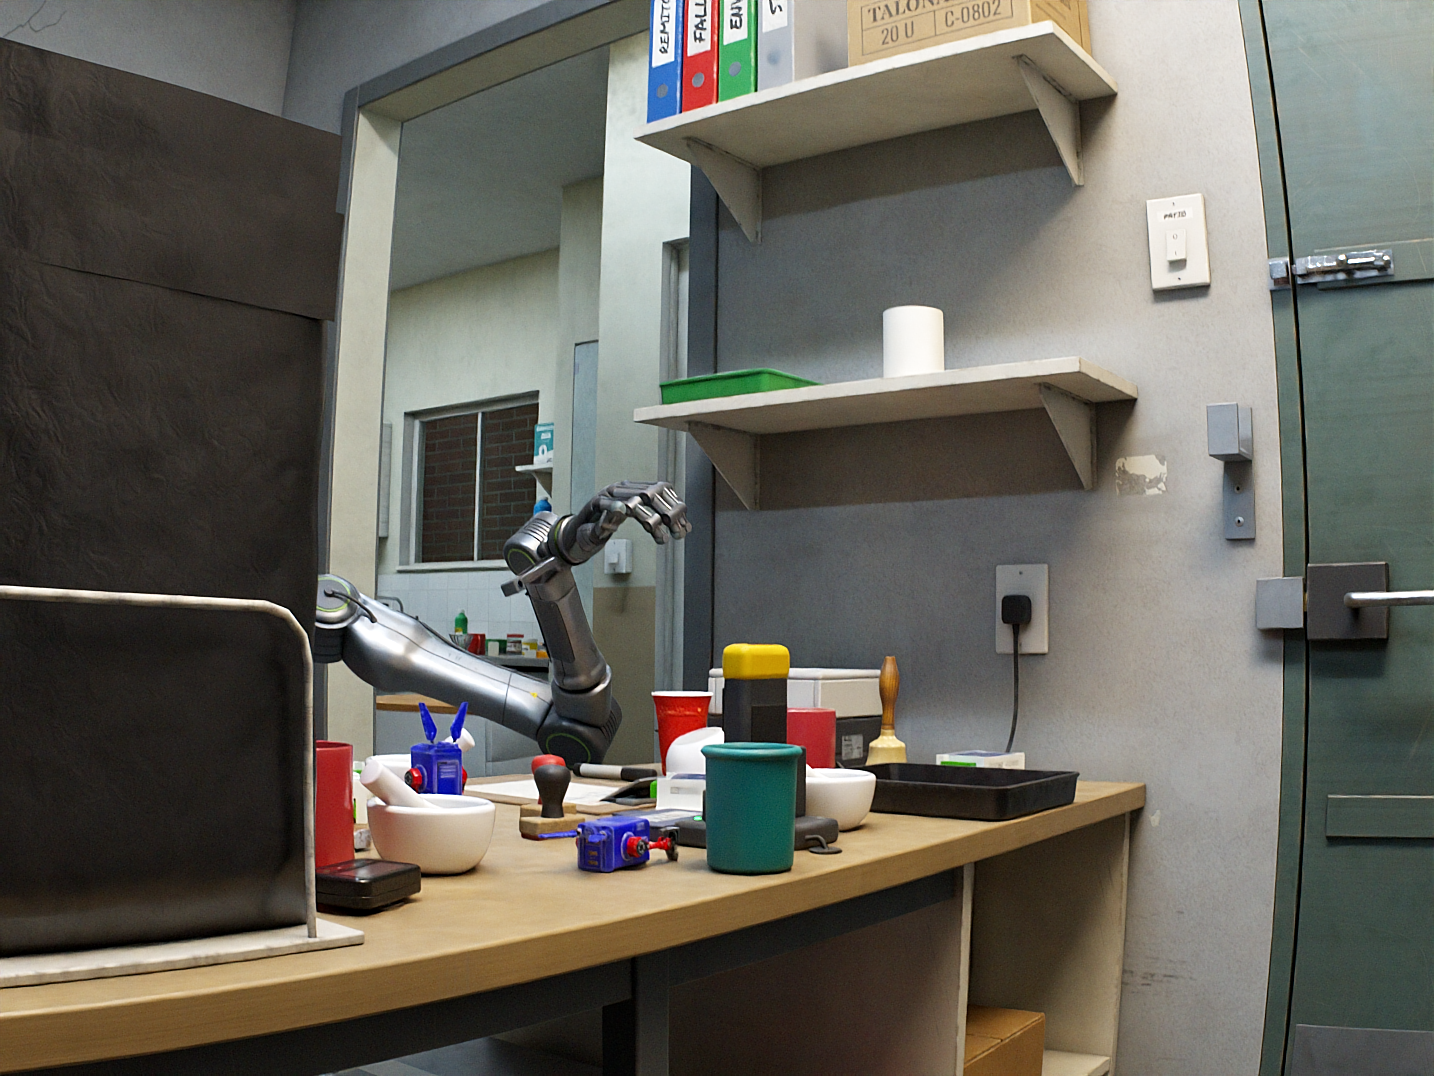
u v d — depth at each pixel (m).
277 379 0.709
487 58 2.517
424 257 6.245
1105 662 1.663
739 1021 1.397
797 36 1.777
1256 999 1.492
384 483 6.714
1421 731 1.404
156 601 0.629
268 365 0.704
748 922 0.941
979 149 1.820
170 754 0.641
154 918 0.634
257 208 0.693
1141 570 1.641
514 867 1.007
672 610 3.632
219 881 0.662
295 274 0.716
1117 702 1.648
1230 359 1.583
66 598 0.587
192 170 0.659
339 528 2.691
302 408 0.724
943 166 1.855
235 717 0.676
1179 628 1.604
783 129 1.885
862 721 1.750
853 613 1.901
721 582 2.048
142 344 0.637
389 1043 0.714
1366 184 1.478
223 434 0.679
